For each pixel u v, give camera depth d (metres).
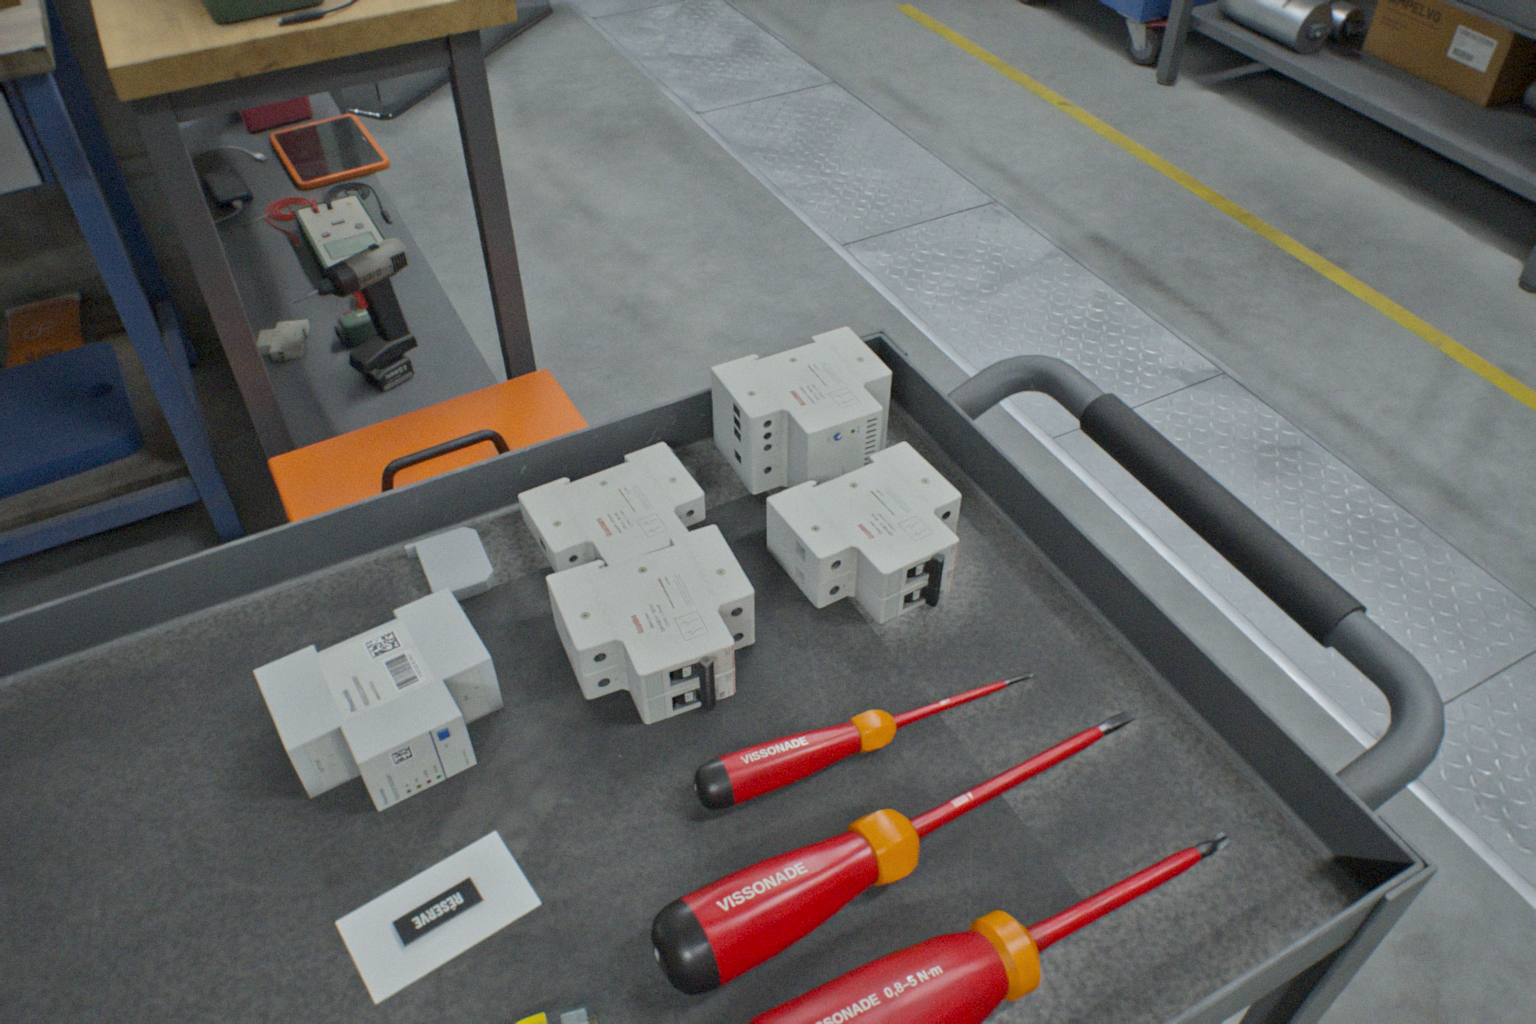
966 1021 0.406
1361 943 0.454
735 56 3.154
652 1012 0.431
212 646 0.558
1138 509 1.869
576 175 2.676
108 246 1.428
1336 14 2.758
